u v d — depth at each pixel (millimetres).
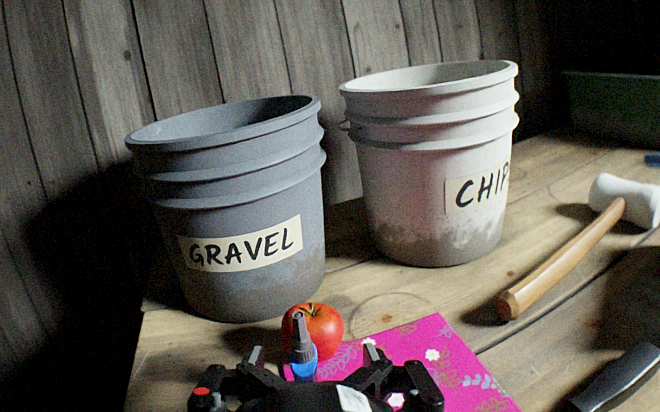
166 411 255
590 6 684
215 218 337
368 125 392
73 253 691
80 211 679
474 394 186
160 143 328
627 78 421
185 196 339
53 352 723
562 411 134
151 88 654
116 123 661
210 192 329
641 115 401
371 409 104
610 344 159
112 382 743
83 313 711
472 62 445
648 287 180
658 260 197
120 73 649
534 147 593
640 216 244
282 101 502
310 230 372
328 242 506
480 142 310
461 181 330
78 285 706
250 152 322
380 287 368
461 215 339
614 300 194
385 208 406
